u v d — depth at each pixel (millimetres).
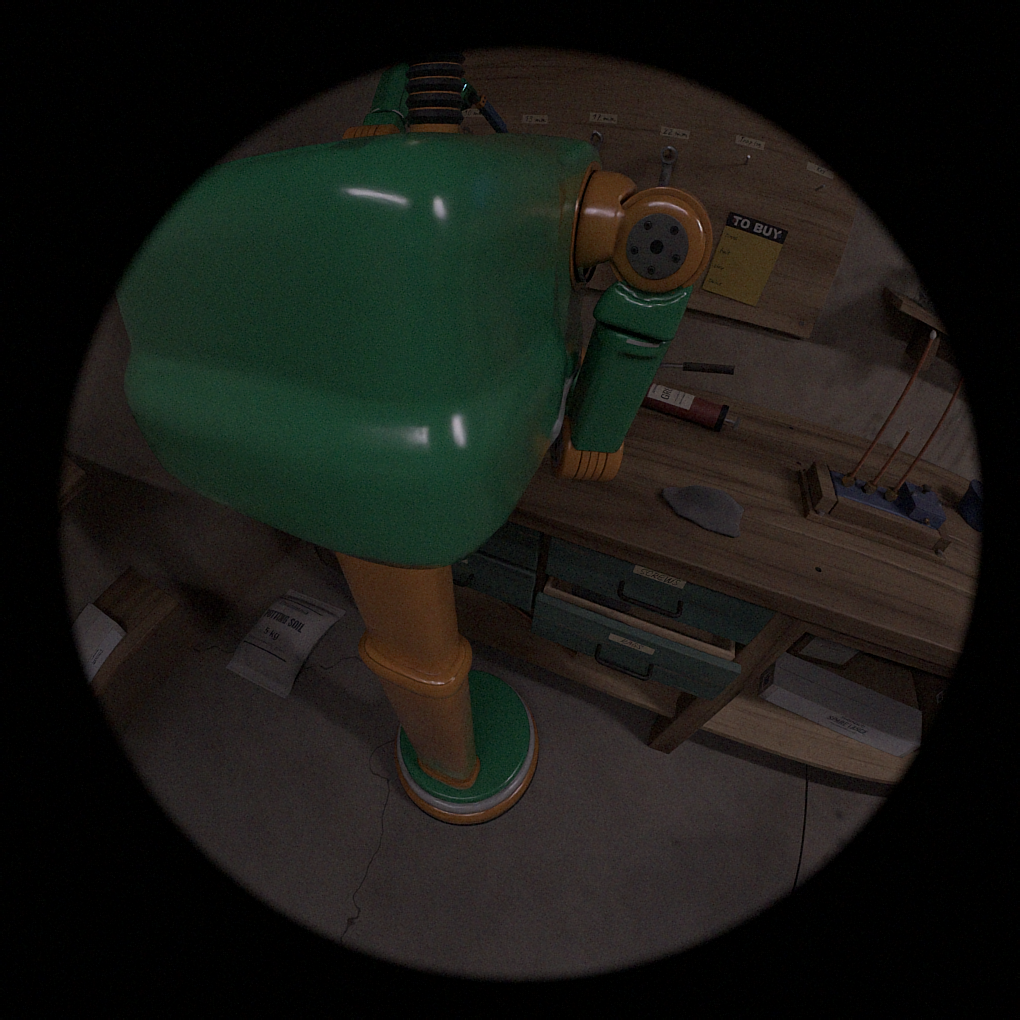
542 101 752
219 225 137
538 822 1047
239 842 926
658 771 1153
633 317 301
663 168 735
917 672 1099
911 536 653
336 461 175
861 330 816
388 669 522
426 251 131
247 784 1043
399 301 140
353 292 138
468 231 137
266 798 1024
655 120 707
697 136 698
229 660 1309
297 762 1107
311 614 1371
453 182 127
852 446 916
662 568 654
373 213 122
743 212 759
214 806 981
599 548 681
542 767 1153
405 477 175
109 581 977
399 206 122
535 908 896
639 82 662
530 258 184
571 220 259
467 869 955
